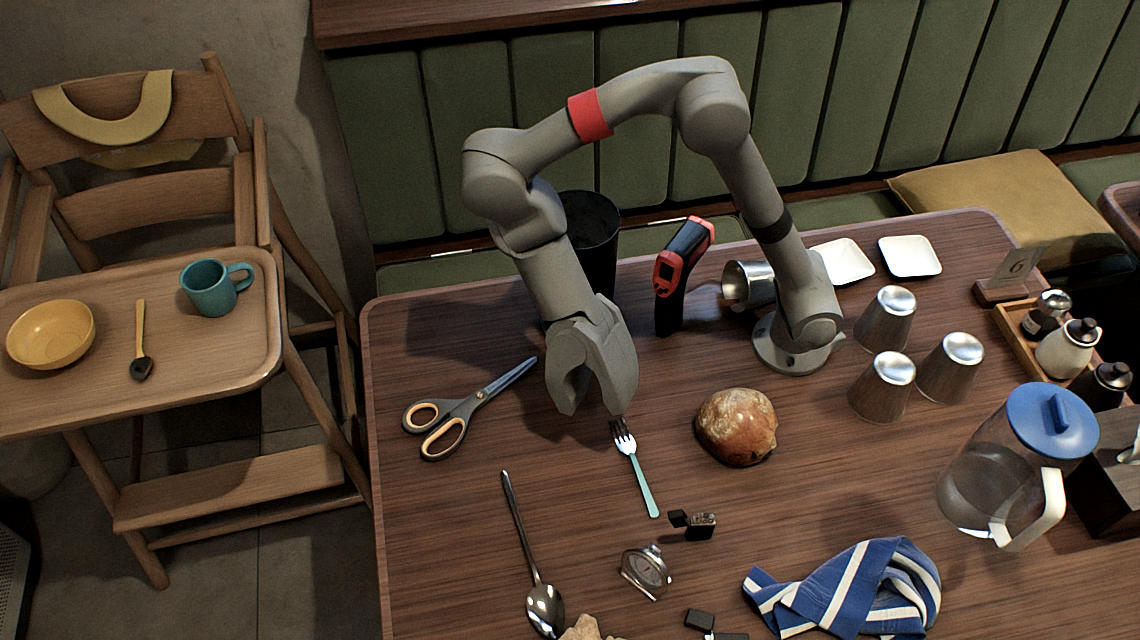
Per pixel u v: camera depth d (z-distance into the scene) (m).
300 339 1.963
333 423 1.430
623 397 0.919
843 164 1.641
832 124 1.560
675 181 1.587
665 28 1.355
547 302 0.885
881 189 1.717
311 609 1.624
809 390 1.070
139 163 1.389
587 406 1.054
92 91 1.244
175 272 1.185
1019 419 0.817
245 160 1.348
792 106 1.513
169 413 1.890
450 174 1.469
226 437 1.854
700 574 0.923
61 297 1.156
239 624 1.605
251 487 1.446
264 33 1.332
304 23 1.333
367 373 1.082
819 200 1.685
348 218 1.695
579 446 1.020
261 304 1.151
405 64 1.307
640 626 0.888
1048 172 1.592
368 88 1.319
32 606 1.622
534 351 1.105
